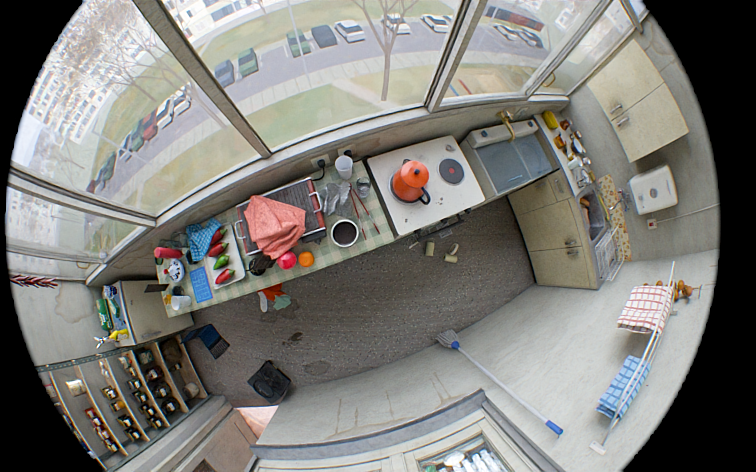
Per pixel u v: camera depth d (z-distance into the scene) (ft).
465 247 5.787
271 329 5.328
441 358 4.407
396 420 2.764
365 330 5.371
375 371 4.982
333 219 3.037
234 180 2.559
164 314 4.010
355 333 5.354
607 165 2.719
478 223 5.917
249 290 2.837
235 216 3.037
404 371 4.489
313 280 5.607
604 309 2.148
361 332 5.360
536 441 0.986
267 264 2.675
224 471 2.103
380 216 3.049
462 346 4.503
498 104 2.865
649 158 1.307
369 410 3.310
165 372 3.461
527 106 3.079
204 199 2.526
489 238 5.836
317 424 3.117
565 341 2.382
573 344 2.147
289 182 3.136
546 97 3.009
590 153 3.169
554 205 3.948
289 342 5.270
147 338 2.991
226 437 3.306
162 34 0.518
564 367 1.858
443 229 3.433
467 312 5.444
